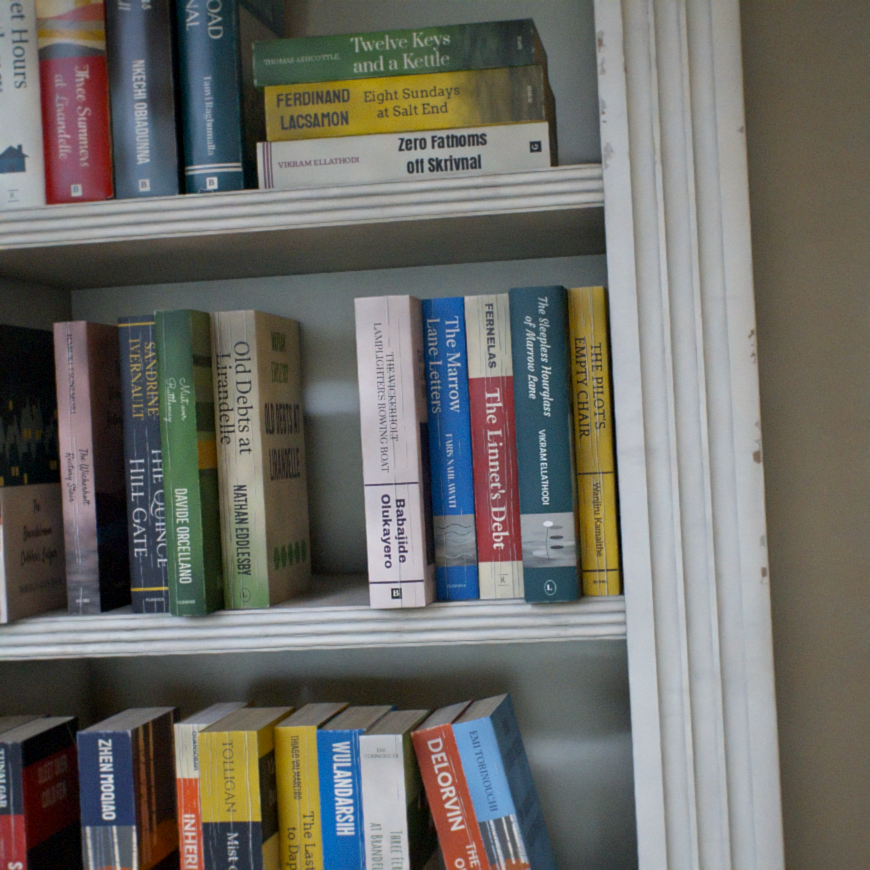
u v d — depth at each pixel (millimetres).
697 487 1161
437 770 1205
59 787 1283
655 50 1160
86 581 1253
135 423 1231
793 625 1483
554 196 1177
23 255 1285
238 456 1230
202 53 1243
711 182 1159
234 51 1245
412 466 1176
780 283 1483
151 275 1474
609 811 1495
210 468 1222
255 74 1215
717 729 1156
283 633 1207
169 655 1552
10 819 1221
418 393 1191
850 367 1475
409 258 1445
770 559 1485
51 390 1323
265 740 1211
